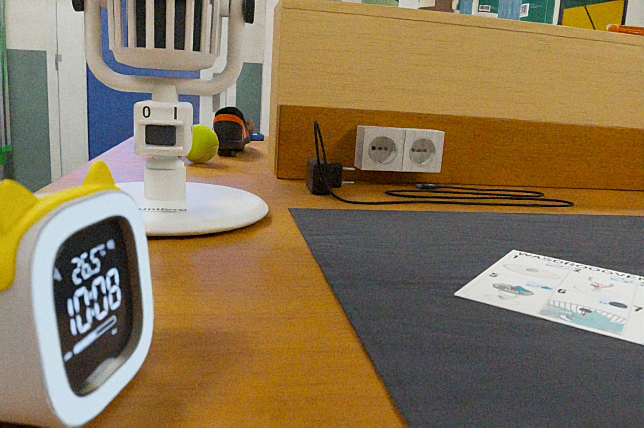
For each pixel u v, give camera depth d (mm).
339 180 729
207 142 883
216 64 3059
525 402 235
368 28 819
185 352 265
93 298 210
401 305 339
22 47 2851
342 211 600
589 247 510
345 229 521
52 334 177
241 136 1025
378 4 847
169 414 214
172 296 335
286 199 656
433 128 827
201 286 355
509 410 228
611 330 315
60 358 181
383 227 538
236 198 562
